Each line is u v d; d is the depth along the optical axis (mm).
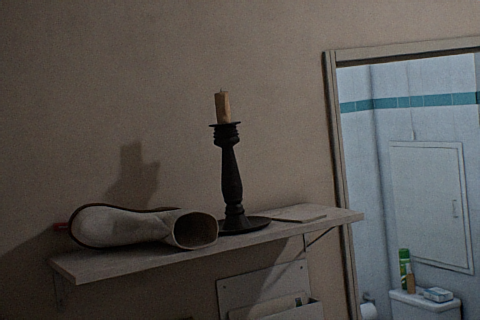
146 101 1630
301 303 1814
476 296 3517
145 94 1629
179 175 1672
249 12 1745
